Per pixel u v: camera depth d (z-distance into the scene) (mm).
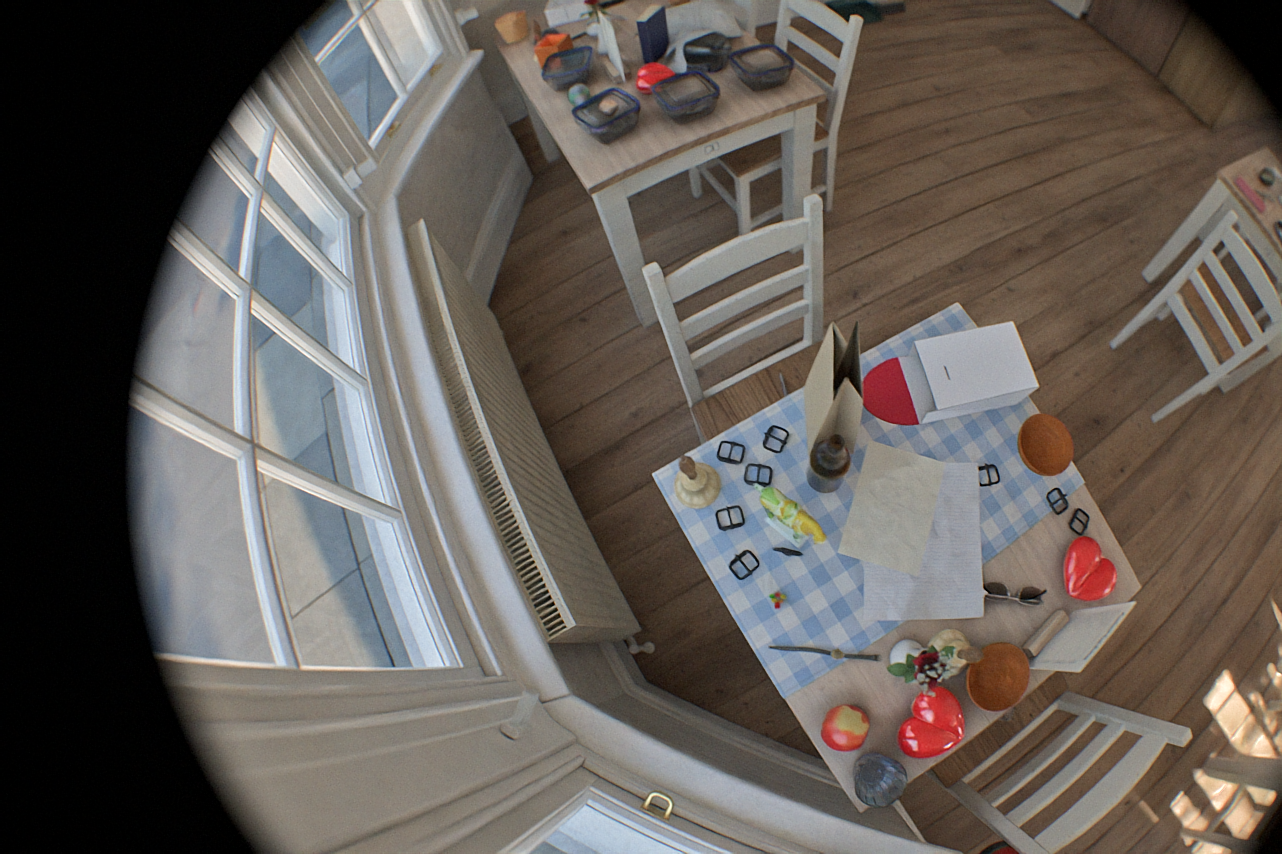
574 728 847
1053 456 986
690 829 726
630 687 1441
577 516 1530
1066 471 993
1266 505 1695
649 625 1659
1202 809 1357
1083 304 1956
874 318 1935
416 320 1079
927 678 700
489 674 833
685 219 2080
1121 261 2027
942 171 2151
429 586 812
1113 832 1383
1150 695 1525
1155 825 1369
